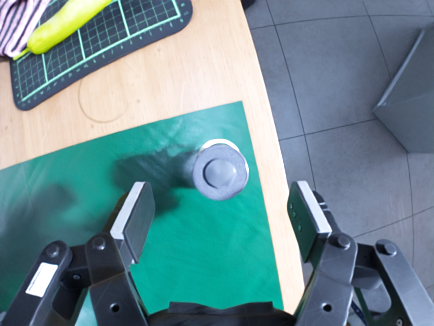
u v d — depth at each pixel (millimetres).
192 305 57
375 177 1019
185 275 183
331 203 1037
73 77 183
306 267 1051
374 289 71
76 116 187
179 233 183
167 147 181
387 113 918
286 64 1033
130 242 85
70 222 189
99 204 186
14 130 192
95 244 71
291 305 180
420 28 971
